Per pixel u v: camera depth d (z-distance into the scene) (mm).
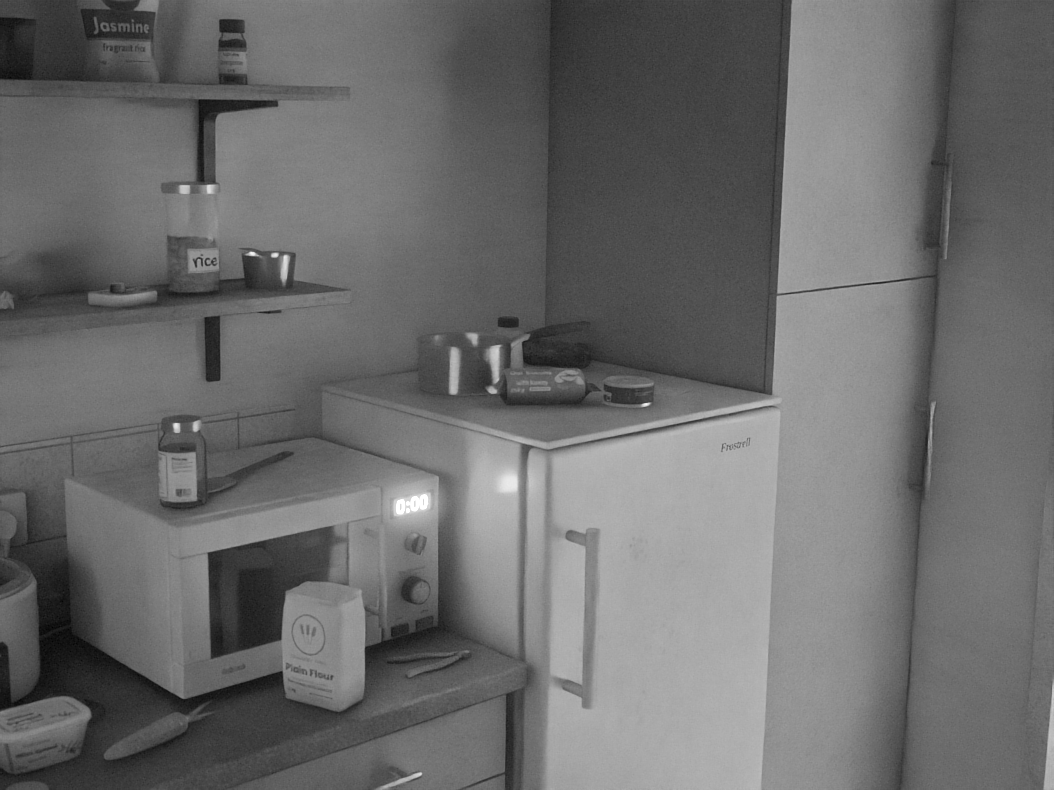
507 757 2318
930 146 2795
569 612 2244
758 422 2487
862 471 2810
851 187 2646
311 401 2632
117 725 1972
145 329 2389
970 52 2778
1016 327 2777
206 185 2225
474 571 2323
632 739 2392
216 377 2476
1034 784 2843
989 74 2755
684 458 2371
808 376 2646
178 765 1858
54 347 2288
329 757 2034
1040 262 2725
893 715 3025
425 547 2278
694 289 2684
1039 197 2711
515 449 2215
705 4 2586
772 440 2521
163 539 2010
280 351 2571
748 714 2597
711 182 2624
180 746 1912
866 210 2688
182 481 2044
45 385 2288
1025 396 2780
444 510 2360
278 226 2529
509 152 2856
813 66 2519
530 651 2246
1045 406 2753
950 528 2935
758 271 2571
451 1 2705
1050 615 2775
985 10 2745
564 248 2920
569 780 2303
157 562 2031
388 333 2725
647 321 2779
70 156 2258
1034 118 2700
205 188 2225
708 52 2594
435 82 2709
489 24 2774
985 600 2896
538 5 2848
